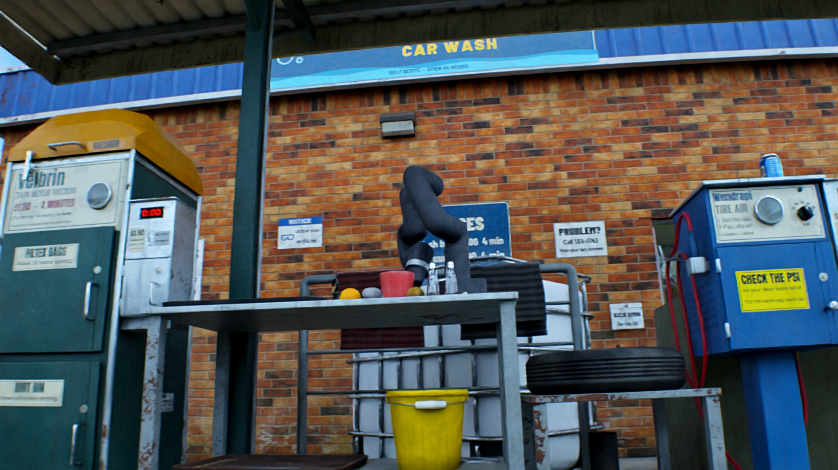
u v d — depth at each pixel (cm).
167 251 186.9
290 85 516.4
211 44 357.1
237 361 215.0
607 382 153.3
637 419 427.4
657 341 242.2
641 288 450.8
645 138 480.6
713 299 165.8
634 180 472.9
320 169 511.1
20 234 194.2
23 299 187.8
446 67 501.0
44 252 191.1
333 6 329.4
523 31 331.5
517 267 238.2
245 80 245.1
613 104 491.7
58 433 174.7
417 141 506.0
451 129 504.7
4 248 193.7
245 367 214.1
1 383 181.3
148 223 190.4
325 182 507.4
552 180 481.8
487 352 269.4
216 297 493.8
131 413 188.7
